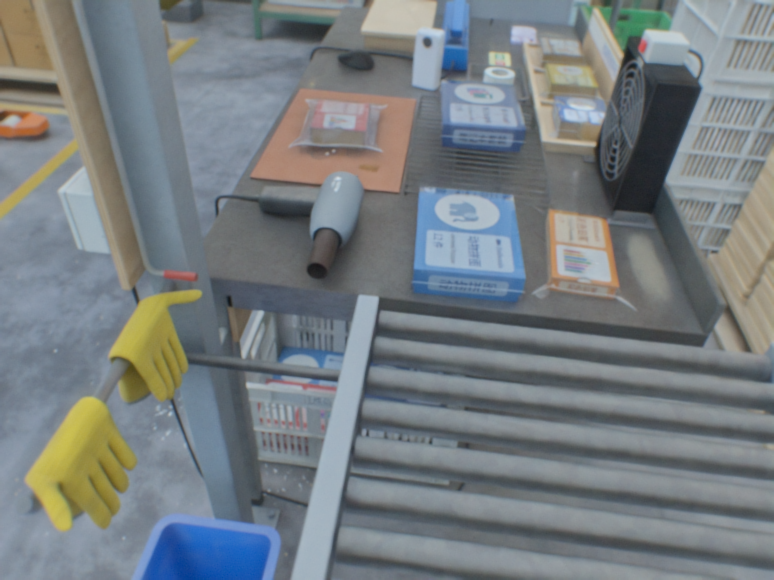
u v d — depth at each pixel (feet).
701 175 6.283
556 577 1.890
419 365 2.658
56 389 5.351
